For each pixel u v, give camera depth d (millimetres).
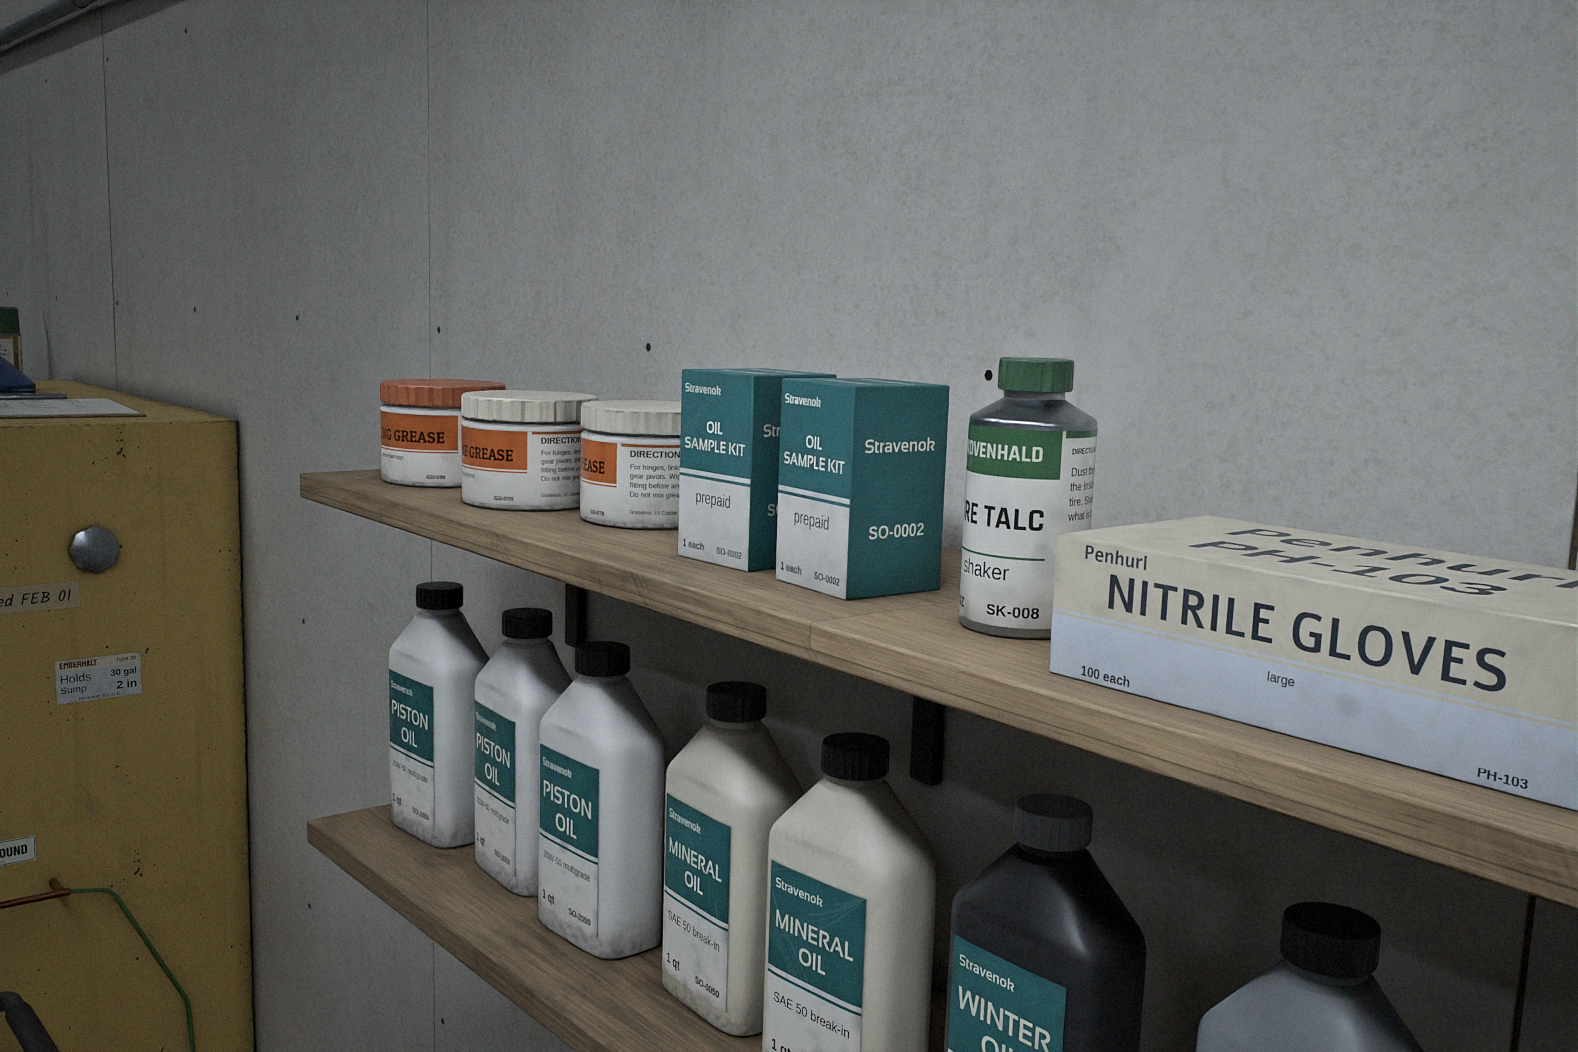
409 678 1309
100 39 2495
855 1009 873
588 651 1096
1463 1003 768
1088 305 922
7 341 2843
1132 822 926
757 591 853
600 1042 981
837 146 1090
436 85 1570
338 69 1763
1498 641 530
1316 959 640
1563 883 486
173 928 2165
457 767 1295
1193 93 851
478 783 1252
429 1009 1769
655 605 889
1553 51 697
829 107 1093
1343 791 545
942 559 980
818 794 891
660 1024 1005
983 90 975
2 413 2036
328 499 1266
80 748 2047
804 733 1173
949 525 1030
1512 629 526
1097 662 665
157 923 2149
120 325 2536
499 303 1501
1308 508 815
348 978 1961
